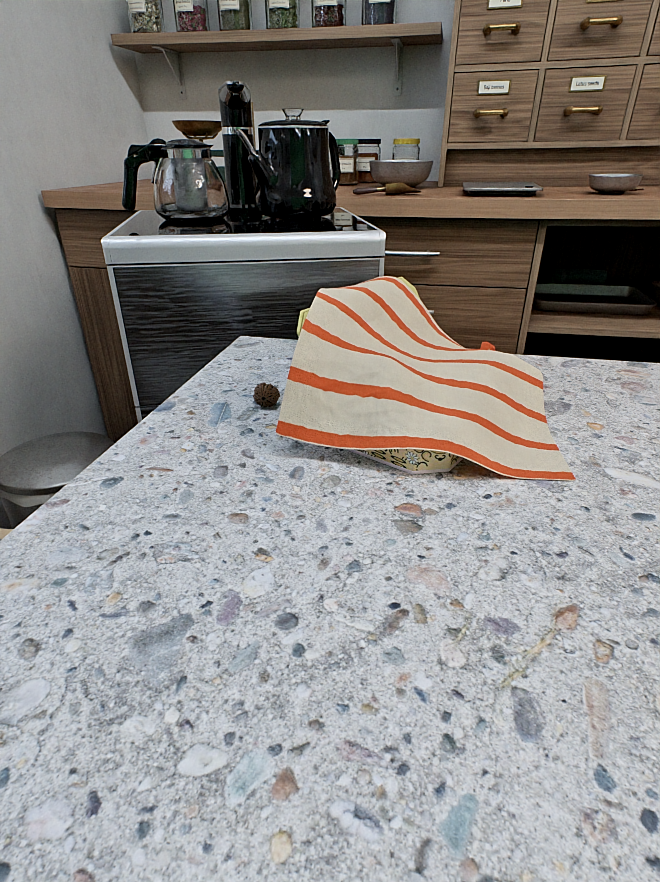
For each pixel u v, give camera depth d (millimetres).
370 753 243
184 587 333
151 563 352
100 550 364
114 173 1677
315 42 1518
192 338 887
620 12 1242
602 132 1348
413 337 578
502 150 1431
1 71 1246
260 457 471
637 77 1289
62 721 258
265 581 337
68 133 1468
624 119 1330
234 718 258
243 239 831
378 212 1223
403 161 1509
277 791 229
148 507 406
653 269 1703
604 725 255
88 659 288
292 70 1663
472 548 364
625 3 1234
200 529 383
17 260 1331
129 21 1693
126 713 261
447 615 313
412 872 205
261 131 936
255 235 837
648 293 1567
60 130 1438
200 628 305
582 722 256
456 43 1324
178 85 1743
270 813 222
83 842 214
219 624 307
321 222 955
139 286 836
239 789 230
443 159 1441
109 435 1724
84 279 1484
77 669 282
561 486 430
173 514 398
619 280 1716
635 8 1235
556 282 1590
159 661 286
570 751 244
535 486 430
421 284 1318
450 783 232
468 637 299
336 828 217
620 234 1675
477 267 1264
